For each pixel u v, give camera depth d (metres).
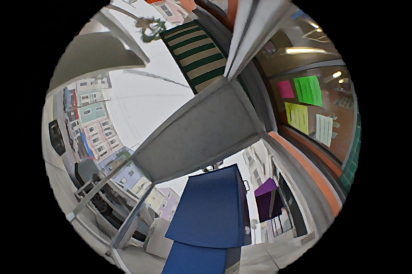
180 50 1.592
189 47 1.581
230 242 0.151
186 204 0.427
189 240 0.202
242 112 0.450
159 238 0.749
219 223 0.254
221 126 0.496
